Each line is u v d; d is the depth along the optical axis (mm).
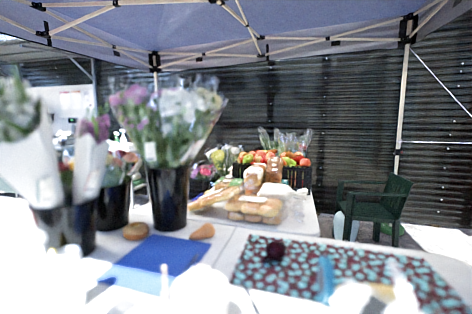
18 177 700
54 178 756
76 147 822
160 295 694
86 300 666
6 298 689
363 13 2305
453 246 2348
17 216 3059
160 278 770
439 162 2675
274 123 3173
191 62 3092
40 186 723
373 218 2021
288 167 1651
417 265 843
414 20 2259
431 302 673
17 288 729
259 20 2470
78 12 2021
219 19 2506
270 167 1515
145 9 2331
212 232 1029
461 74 2495
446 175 2663
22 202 3582
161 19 2617
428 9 2044
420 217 2838
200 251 934
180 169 1062
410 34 2226
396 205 2061
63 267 600
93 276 782
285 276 784
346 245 981
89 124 860
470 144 3005
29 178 703
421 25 2027
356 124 2889
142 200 3704
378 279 767
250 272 806
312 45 2618
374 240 2435
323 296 635
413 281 759
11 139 655
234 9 2363
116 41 2597
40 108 700
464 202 3060
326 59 2837
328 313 633
